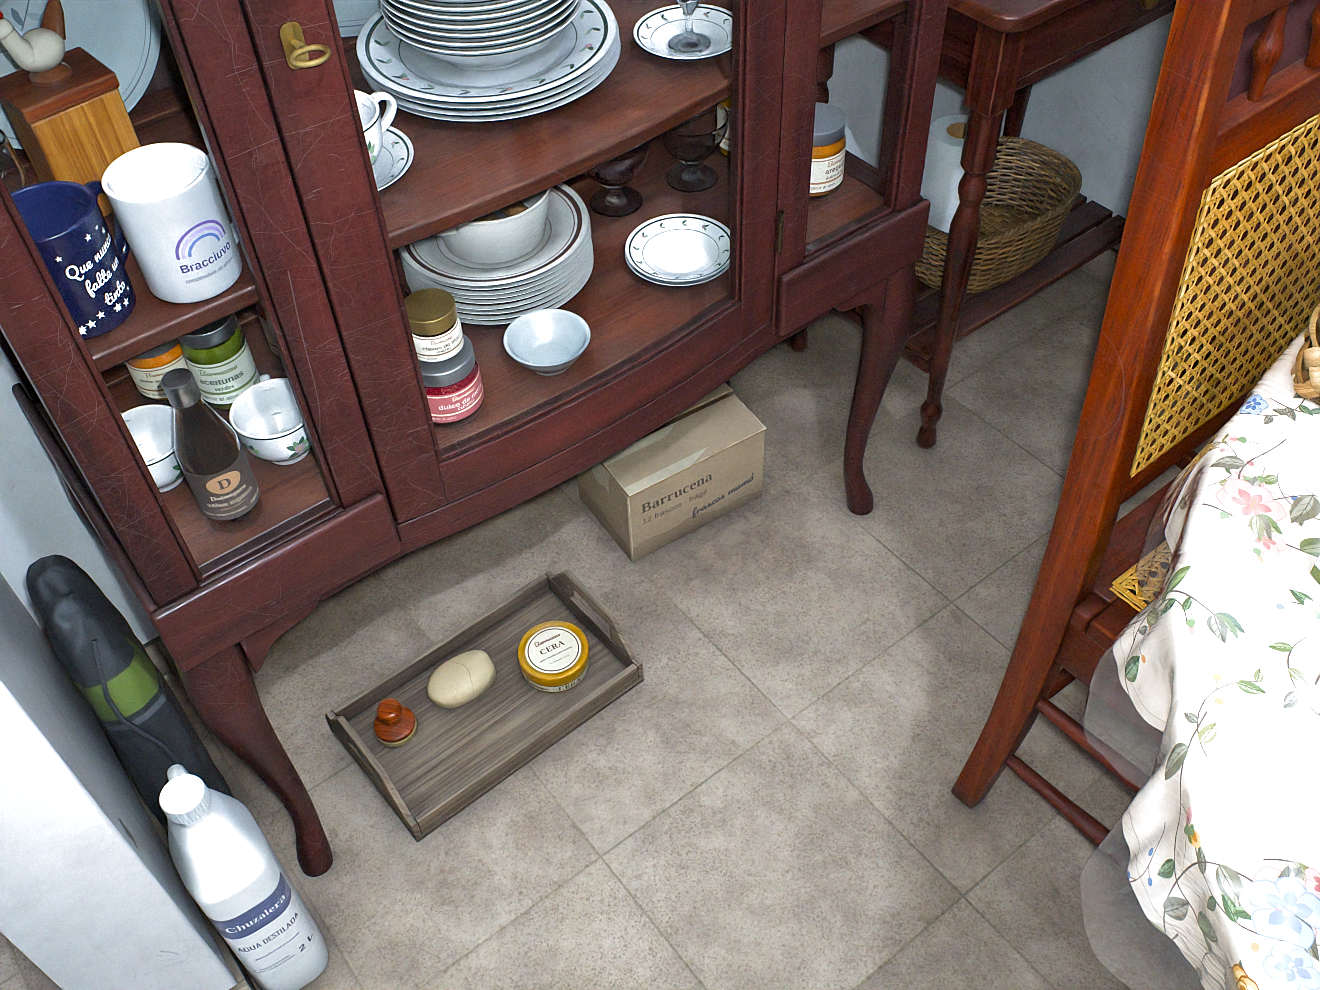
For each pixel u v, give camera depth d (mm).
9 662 1002
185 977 1257
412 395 1100
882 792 1524
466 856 1488
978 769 1436
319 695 1651
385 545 1191
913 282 1511
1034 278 1910
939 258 1842
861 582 1744
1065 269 1922
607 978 1383
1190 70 784
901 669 1644
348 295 996
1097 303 2132
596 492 1783
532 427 1212
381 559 1199
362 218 956
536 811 1525
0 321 832
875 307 1500
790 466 1900
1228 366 1076
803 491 1864
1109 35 1541
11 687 923
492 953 1407
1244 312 1035
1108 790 1515
